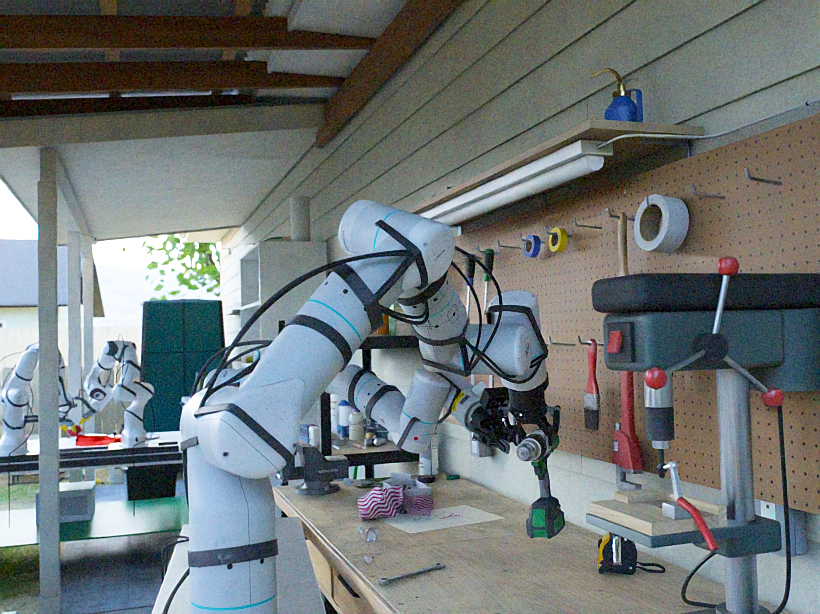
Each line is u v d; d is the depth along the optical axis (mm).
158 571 4883
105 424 9064
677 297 1150
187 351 8439
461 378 2147
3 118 4034
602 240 1901
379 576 1670
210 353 8514
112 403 9099
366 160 4035
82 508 5330
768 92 1486
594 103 2043
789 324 1243
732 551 1190
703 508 1173
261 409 1068
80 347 6017
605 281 1221
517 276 2324
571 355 2042
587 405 1876
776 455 1392
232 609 1104
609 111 1730
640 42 1846
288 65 4031
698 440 1585
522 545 1884
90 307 7868
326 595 2176
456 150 2902
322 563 2218
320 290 1181
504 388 1981
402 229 1238
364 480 2772
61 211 5141
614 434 1757
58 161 4341
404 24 3241
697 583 1567
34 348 4963
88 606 4262
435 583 1612
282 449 1077
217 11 3491
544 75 2287
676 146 1735
